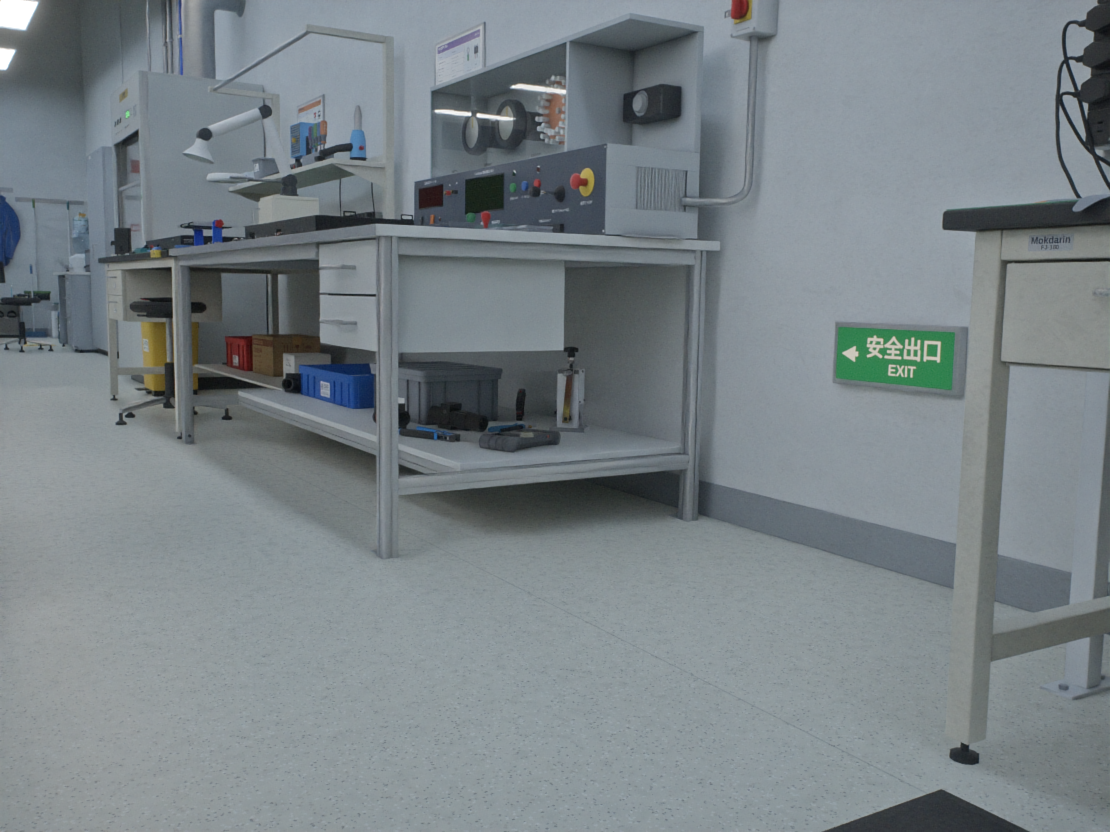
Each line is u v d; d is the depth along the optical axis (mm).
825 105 2592
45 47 12530
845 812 1309
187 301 4230
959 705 1447
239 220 6525
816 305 2647
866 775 1411
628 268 3329
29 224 12638
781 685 1730
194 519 2892
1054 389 2108
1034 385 2145
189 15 6653
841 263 2570
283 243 2948
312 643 1896
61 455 3940
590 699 1656
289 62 6097
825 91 2590
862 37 2484
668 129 2899
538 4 3720
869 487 2527
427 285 2527
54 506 3034
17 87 12425
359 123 4791
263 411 4071
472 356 4286
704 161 2991
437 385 3356
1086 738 1546
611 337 3428
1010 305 1357
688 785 1372
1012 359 1358
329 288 2750
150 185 6239
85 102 12690
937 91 2312
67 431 4585
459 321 2581
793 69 2679
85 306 9878
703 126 2988
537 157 2959
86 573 2335
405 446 2905
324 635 1941
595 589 2271
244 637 1923
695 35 2784
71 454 3966
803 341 2691
